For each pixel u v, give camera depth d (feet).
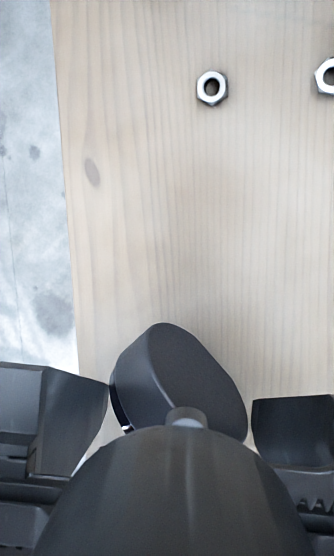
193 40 0.696
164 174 0.749
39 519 0.361
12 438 0.415
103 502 0.257
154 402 0.593
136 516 0.233
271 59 0.671
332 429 0.419
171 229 0.764
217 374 0.728
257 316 0.752
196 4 0.685
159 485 0.260
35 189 3.766
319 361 0.738
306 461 0.472
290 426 0.518
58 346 4.003
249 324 0.759
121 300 0.815
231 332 0.770
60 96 0.772
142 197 0.767
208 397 0.659
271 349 0.757
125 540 0.215
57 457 0.490
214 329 0.777
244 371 0.777
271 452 0.566
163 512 0.234
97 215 0.796
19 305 4.032
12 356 4.161
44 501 0.394
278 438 0.549
